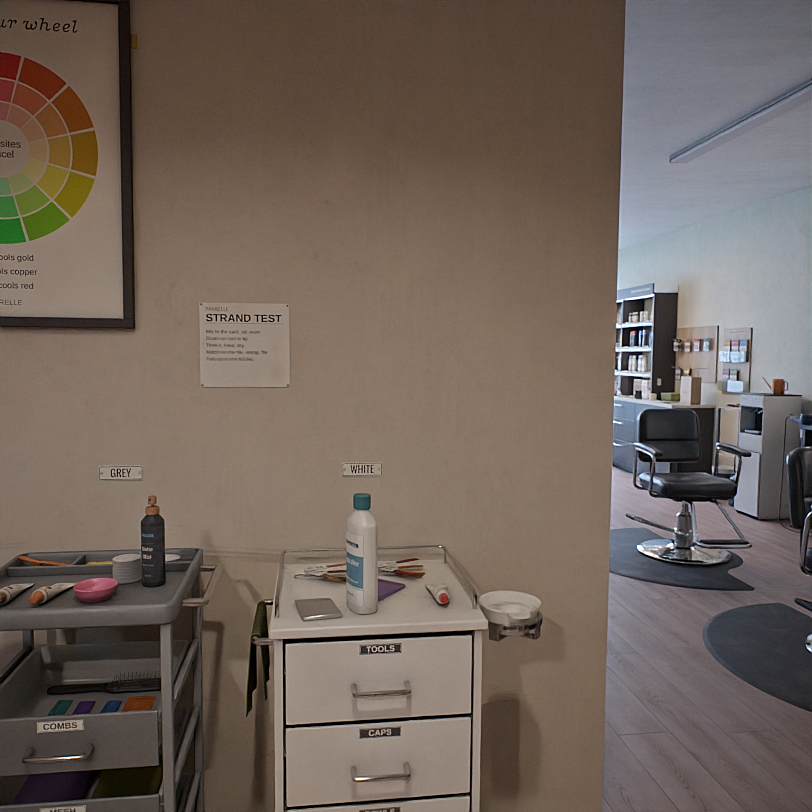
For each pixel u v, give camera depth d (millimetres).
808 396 5823
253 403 1700
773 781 2255
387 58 1681
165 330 1659
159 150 1628
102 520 1673
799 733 2544
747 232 6623
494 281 1757
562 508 1826
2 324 1590
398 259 1721
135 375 1658
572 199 1768
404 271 1725
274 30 1642
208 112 1636
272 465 1717
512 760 1860
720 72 3494
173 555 1584
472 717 1357
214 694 1740
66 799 1400
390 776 1293
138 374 1659
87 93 1588
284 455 1719
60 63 1576
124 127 1593
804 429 5324
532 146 1744
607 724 2597
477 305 1756
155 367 1663
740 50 3241
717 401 7118
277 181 1668
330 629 1288
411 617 1337
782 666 3071
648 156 4975
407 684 1309
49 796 1409
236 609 1731
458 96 1711
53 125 1584
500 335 1769
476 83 1714
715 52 3264
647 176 5531
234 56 1634
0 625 1223
